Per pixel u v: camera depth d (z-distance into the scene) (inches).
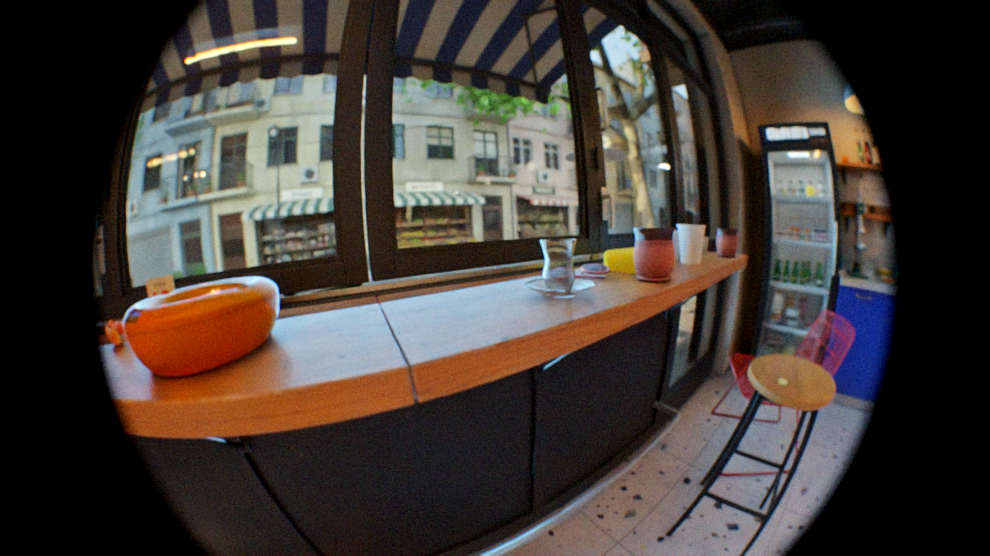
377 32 16.01
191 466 11.10
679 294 17.74
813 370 17.62
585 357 33.14
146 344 4.26
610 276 21.89
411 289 20.93
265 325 9.27
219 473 12.86
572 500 37.26
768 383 19.30
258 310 8.69
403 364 8.59
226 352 7.10
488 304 15.63
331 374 7.69
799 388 16.27
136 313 4.49
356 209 17.97
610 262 24.31
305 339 10.58
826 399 12.58
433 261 21.40
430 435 23.62
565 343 11.89
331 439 18.86
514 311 14.03
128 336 3.85
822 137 30.90
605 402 37.43
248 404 5.82
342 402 7.42
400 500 22.57
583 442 36.42
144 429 3.16
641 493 35.46
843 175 35.34
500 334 11.00
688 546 21.84
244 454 14.20
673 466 39.43
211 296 6.81
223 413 5.33
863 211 26.21
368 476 20.71
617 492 37.07
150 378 4.70
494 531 29.59
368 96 16.94
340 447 19.28
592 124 28.58
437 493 24.74
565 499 36.31
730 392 56.39
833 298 35.29
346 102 16.23
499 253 24.29
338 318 13.77
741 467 32.29
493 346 10.02
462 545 27.11
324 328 12.11
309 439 17.85
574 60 26.28
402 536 22.99
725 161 57.37
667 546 23.40
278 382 6.82
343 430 19.39
